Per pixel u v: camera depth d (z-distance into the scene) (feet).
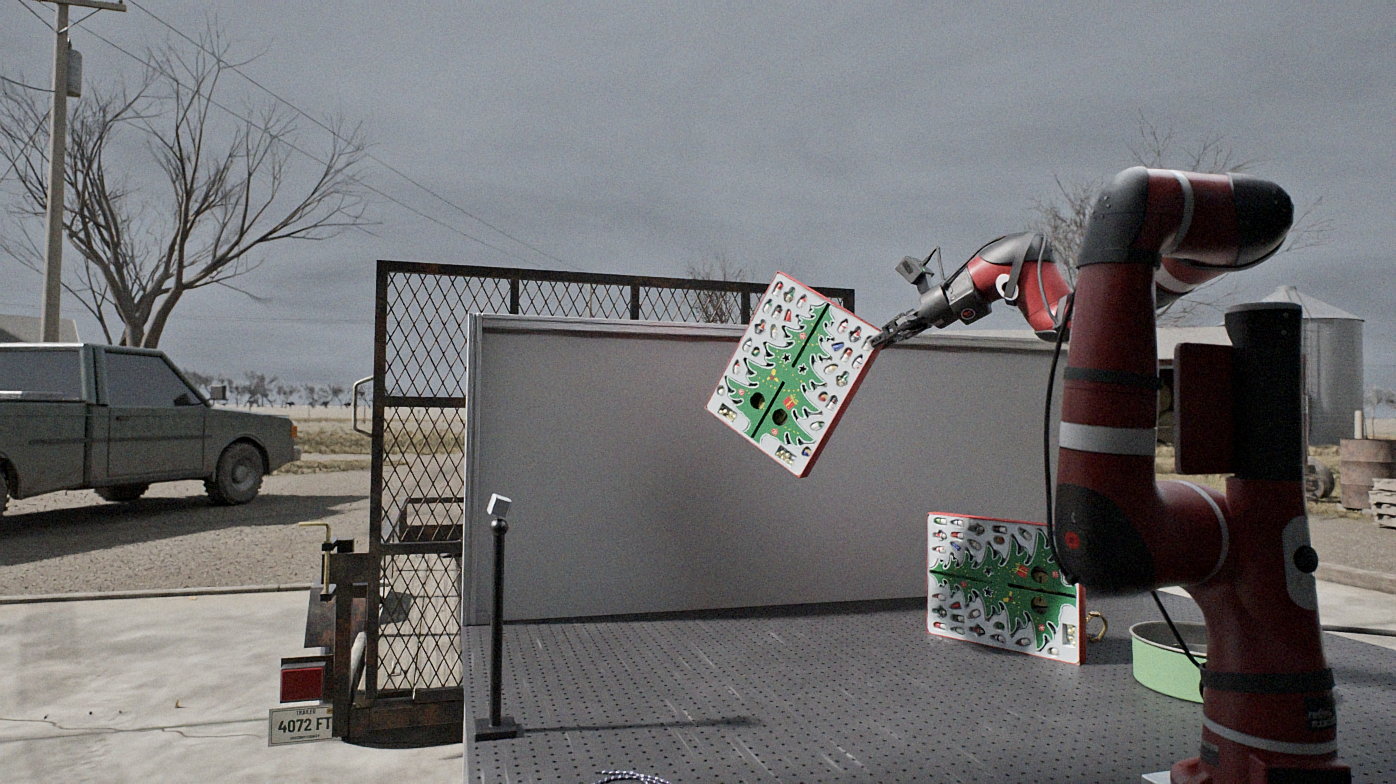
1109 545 3.200
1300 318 3.312
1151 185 3.188
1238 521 3.360
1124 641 5.929
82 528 27.971
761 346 5.626
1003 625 5.711
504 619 6.306
